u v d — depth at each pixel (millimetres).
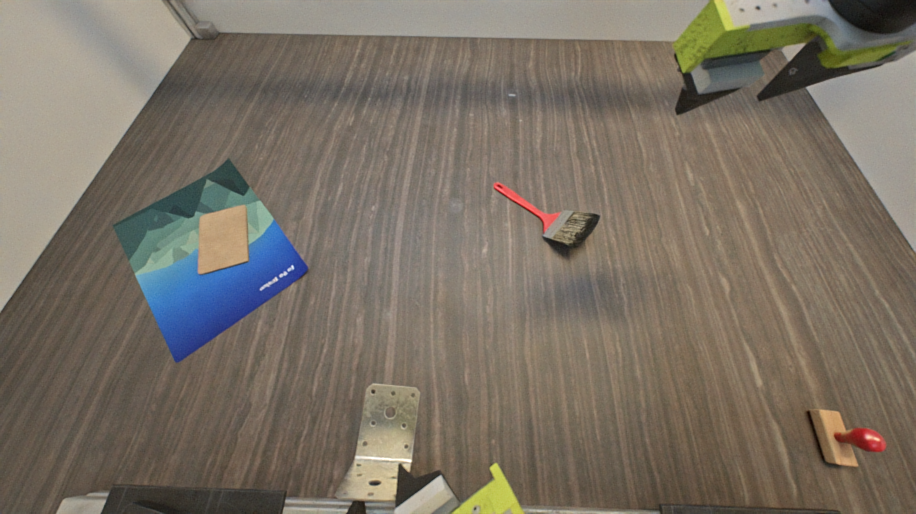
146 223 534
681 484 377
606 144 616
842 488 375
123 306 471
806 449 393
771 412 411
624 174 584
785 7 173
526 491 374
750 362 438
